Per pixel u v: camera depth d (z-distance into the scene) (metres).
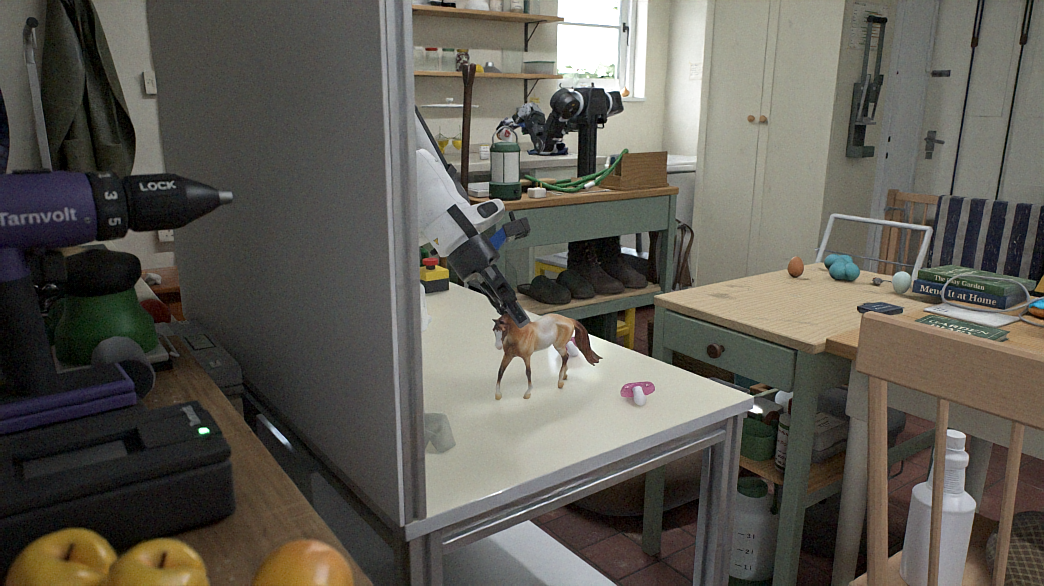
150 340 0.804
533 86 4.104
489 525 0.933
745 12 3.693
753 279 1.985
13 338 0.558
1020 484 2.355
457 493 0.910
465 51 3.801
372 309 0.809
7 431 0.558
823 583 1.869
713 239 4.070
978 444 1.819
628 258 3.020
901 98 3.575
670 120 4.791
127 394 0.607
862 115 3.491
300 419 1.073
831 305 1.736
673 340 1.777
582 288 2.605
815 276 2.022
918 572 1.133
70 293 0.758
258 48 0.982
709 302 1.758
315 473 1.400
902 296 1.819
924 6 3.518
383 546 1.531
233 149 1.142
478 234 1.163
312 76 0.848
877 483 1.085
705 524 1.273
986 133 3.484
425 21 3.745
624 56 4.700
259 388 1.225
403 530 0.846
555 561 1.567
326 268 0.902
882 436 1.061
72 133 2.880
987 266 3.343
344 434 0.936
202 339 1.141
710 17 3.866
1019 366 0.876
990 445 1.812
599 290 2.677
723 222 3.996
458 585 1.488
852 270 1.938
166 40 1.387
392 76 0.717
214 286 1.370
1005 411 0.896
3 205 0.530
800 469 1.538
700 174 4.072
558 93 3.125
